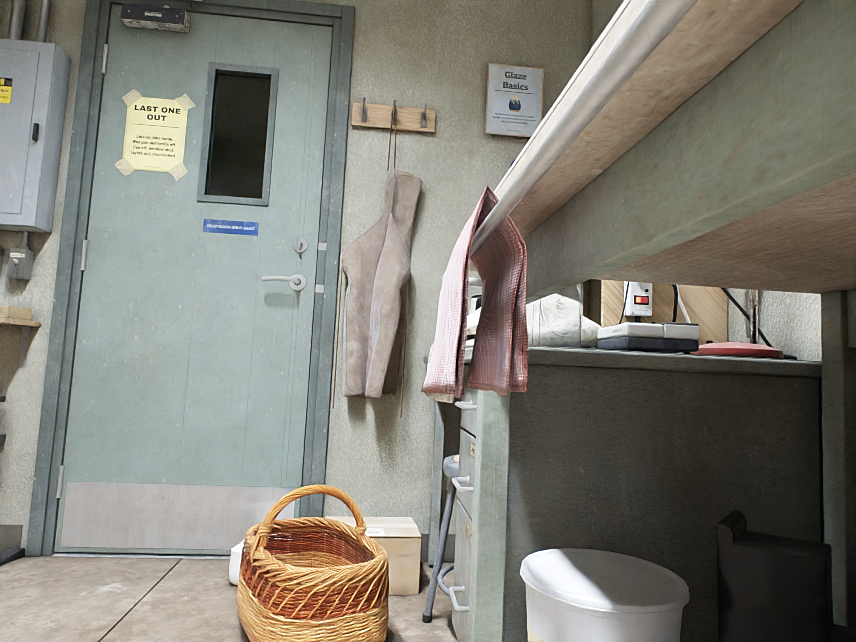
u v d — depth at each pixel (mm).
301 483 2072
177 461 2037
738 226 586
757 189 260
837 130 216
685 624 945
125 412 2033
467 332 1222
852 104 209
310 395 2094
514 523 932
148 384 2049
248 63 2186
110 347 2047
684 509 962
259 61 2191
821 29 227
